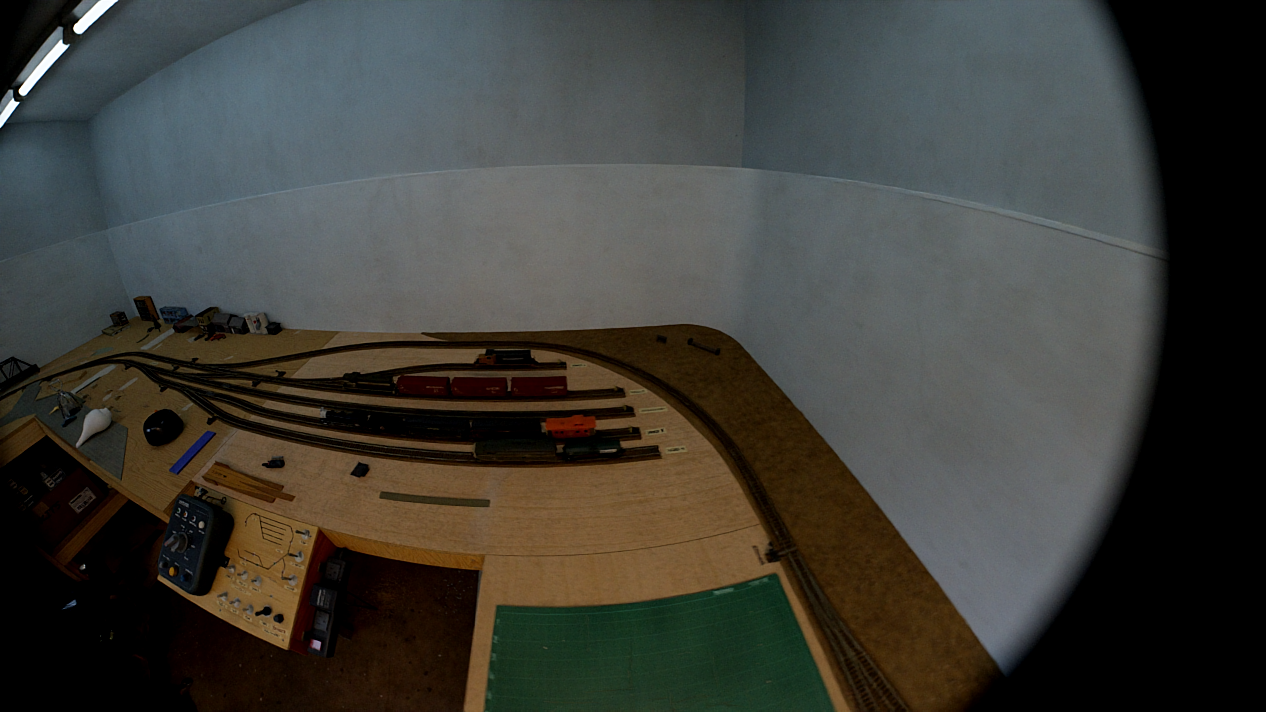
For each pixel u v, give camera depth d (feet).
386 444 2.012
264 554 1.080
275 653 1.660
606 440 1.951
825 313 1.945
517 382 2.506
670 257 3.381
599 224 3.234
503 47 2.676
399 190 3.035
